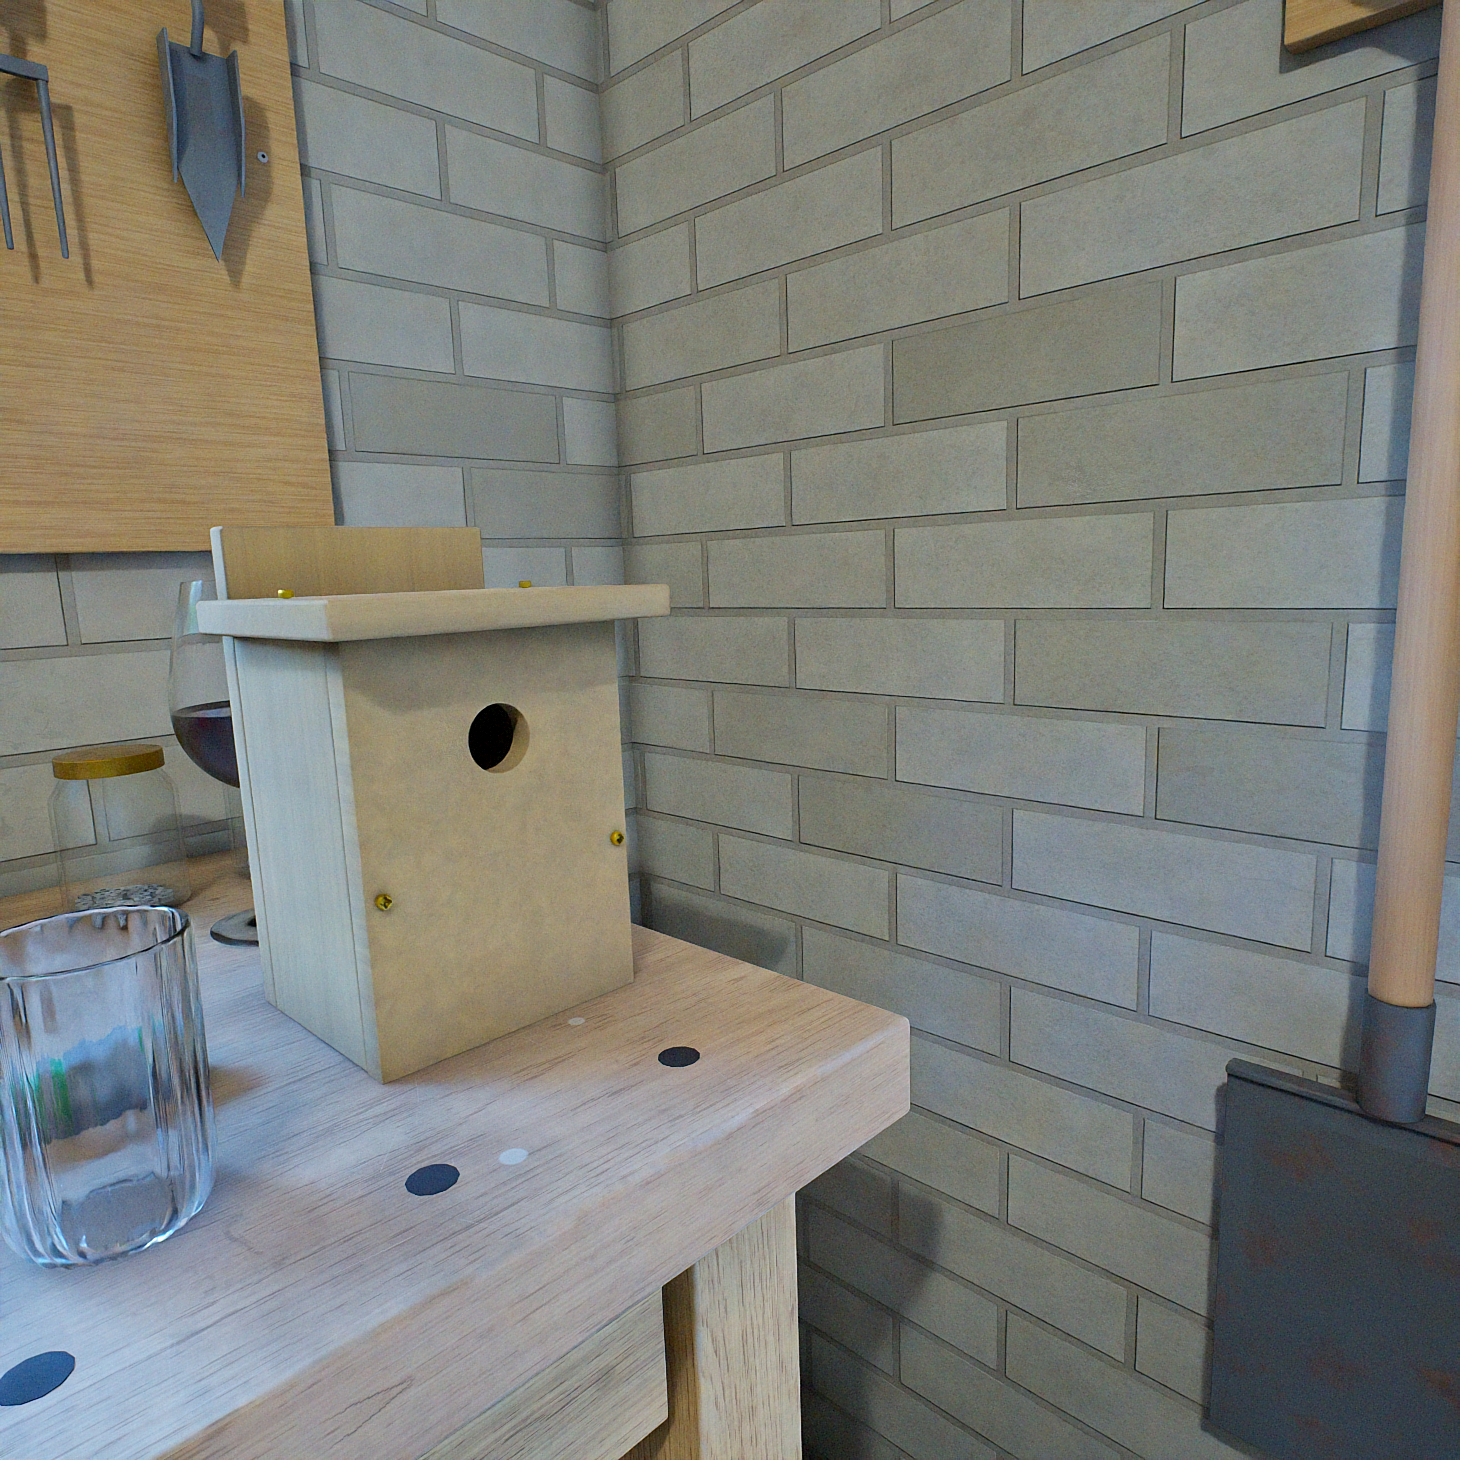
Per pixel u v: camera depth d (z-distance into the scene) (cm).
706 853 106.0
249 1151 37.9
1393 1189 59.3
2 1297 30.5
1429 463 52.1
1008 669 78.1
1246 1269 66.2
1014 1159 84.3
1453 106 49.4
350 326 85.3
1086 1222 80.3
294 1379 27.0
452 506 93.6
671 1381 47.2
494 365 95.4
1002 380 75.0
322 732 41.6
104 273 70.8
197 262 74.9
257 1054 45.7
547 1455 40.9
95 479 71.5
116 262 71.2
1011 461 75.4
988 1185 86.5
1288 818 65.4
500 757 55.5
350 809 40.8
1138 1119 75.9
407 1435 29.5
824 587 89.7
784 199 86.7
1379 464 59.2
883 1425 99.8
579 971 49.6
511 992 46.8
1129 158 66.5
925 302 78.6
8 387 67.4
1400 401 58.0
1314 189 59.5
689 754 105.7
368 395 87.0
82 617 73.3
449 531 54.8
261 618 40.6
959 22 73.4
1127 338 68.2
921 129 76.7
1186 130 63.8
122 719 75.7
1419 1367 59.7
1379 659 60.6
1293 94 59.5
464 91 90.7
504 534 97.9
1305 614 63.0
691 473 99.5
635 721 111.2
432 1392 30.0
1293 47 58.2
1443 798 54.3
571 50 98.3
